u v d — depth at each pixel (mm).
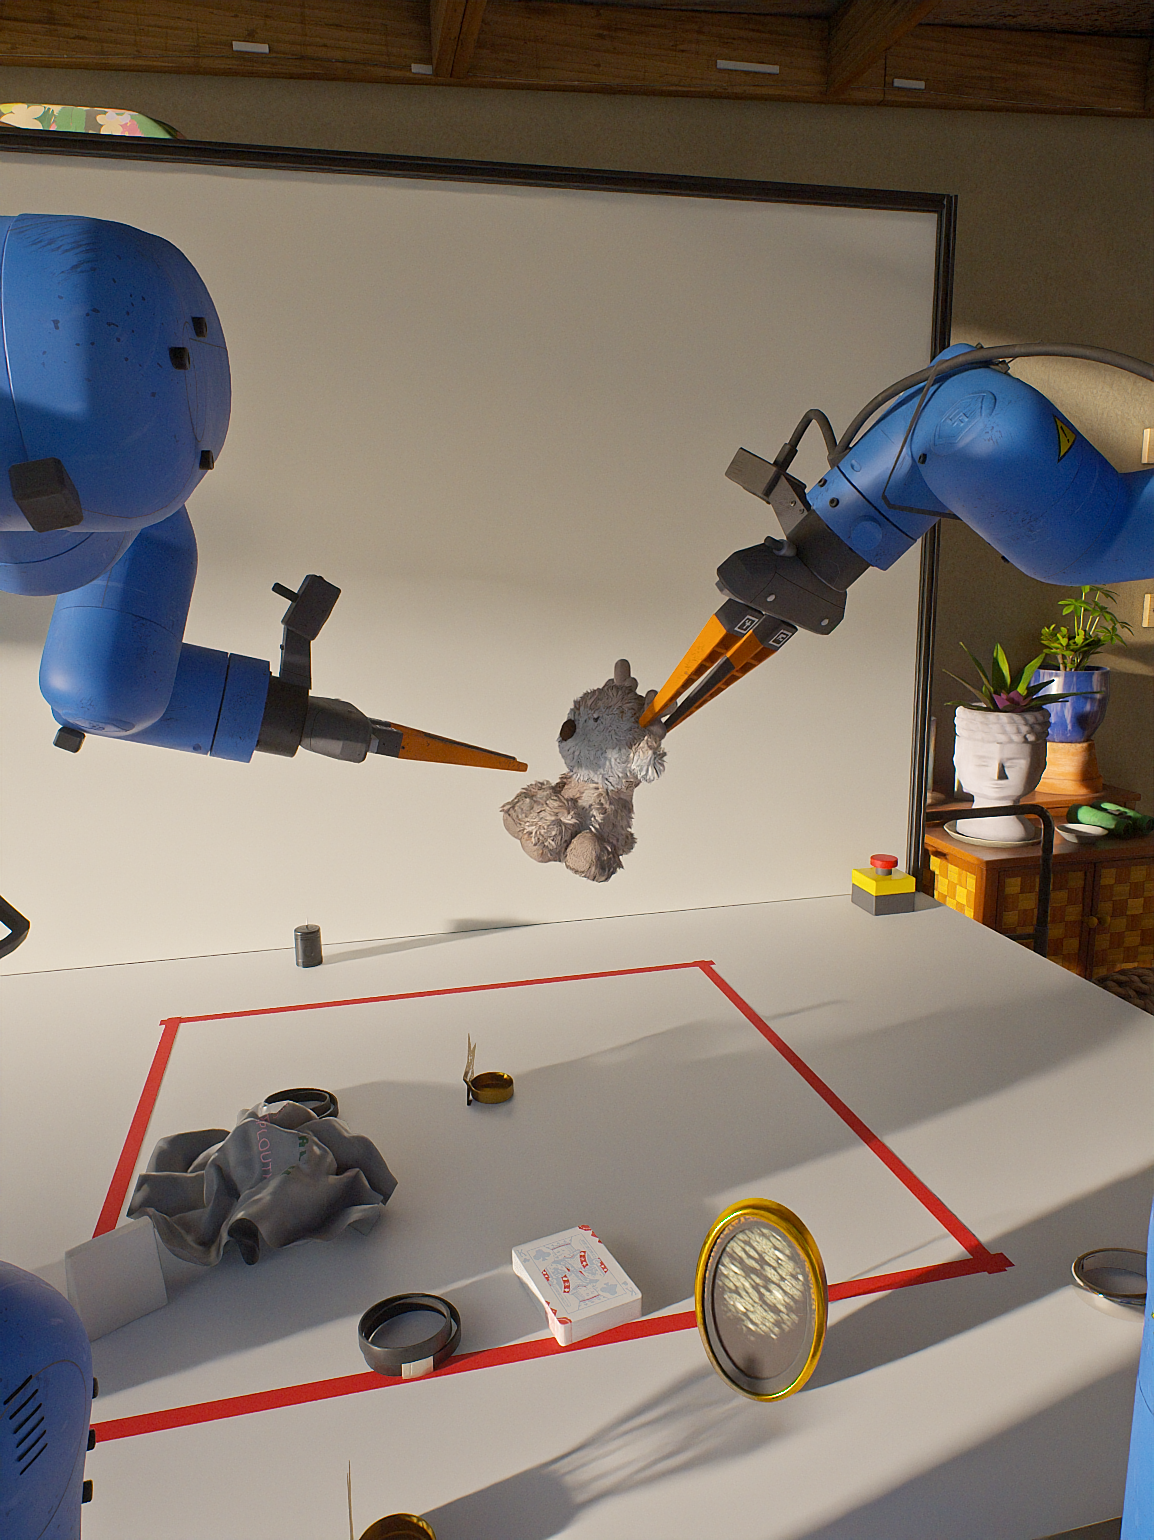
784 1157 891
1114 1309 691
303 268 1260
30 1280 298
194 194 1218
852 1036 1117
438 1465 589
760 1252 628
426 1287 737
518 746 1434
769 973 1294
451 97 2189
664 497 1416
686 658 734
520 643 1408
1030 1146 900
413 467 1333
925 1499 562
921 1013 1171
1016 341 2585
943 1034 1118
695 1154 898
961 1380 644
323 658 1351
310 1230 780
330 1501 568
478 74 2155
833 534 664
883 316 1440
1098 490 567
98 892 1341
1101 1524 536
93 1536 550
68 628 586
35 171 1178
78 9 1978
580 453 1379
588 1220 809
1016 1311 702
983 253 2523
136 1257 715
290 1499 569
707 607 1460
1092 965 2304
